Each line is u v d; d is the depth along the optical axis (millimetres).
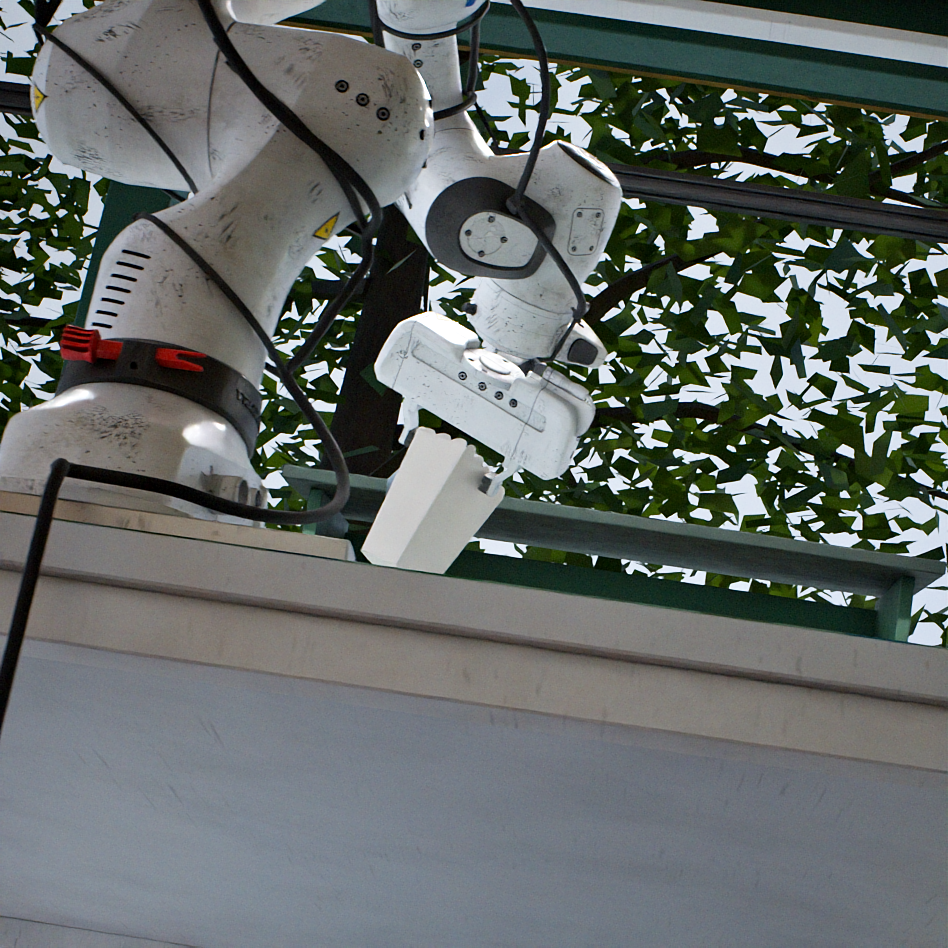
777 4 3234
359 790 1389
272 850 1635
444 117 1760
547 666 1026
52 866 1862
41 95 1253
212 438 1150
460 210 1707
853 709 1025
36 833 1716
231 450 1177
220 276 1204
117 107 1242
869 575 2728
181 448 1098
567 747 1205
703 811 1307
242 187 1215
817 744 1019
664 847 1422
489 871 1589
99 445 1081
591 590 2901
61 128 1259
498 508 2613
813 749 1018
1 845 1797
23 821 1674
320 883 1743
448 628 1022
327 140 1235
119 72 1238
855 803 1234
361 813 1456
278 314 1255
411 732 1223
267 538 1043
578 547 2901
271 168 1222
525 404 1850
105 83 1234
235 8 1296
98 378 1159
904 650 1024
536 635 1020
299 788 1409
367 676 1021
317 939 2041
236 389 1197
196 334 1190
